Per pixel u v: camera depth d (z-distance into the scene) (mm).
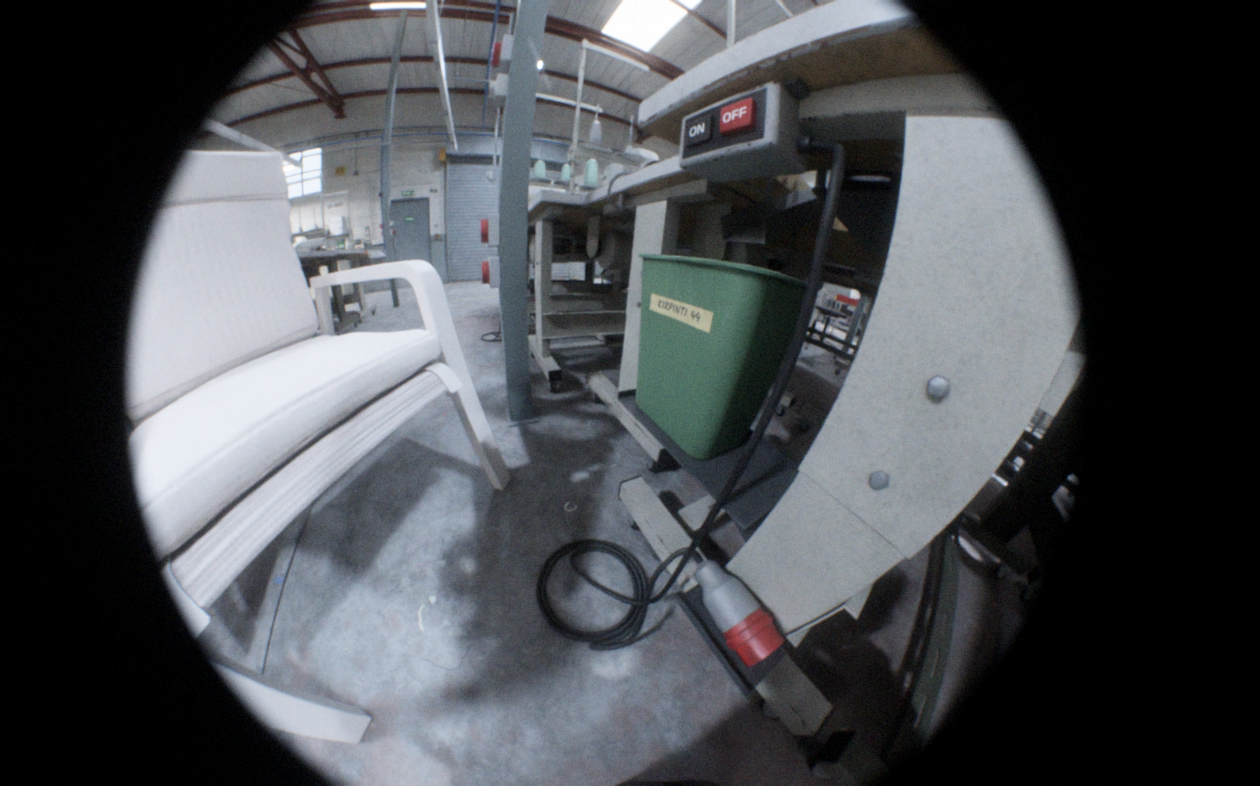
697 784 111
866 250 381
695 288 232
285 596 217
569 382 1205
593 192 664
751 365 225
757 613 199
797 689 169
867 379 134
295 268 390
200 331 170
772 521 221
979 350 63
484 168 4408
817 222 427
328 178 2832
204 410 115
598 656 310
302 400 188
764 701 202
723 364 224
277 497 138
